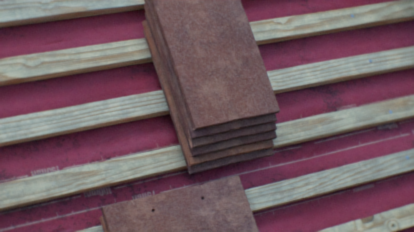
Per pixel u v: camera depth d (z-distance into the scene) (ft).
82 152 4.765
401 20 5.926
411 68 5.875
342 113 5.402
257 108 4.894
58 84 4.849
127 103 4.860
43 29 4.933
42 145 4.684
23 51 4.834
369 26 5.822
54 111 4.678
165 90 4.916
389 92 5.711
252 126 4.923
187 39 4.874
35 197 4.474
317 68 5.447
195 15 4.953
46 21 4.930
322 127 5.308
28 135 4.575
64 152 4.723
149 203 4.620
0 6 4.769
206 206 4.738
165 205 4.649
